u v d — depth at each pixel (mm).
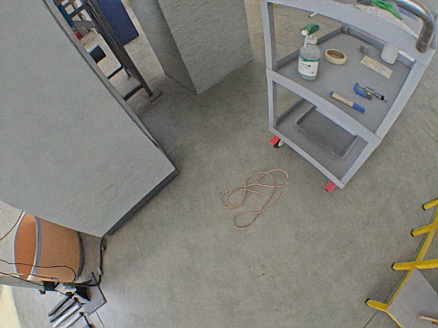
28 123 350
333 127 875
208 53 1151
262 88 1268
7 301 888
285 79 581
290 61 669
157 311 777
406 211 719
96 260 956
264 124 1126
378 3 304
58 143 469
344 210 819
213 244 886
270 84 670
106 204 797
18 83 264
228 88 1333
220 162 1072
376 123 479
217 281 805
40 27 222
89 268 939
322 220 826
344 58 603
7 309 840
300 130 906
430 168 757
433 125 855
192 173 1078
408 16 288
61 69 344
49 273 702
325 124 891
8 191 380
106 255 960
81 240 1027
